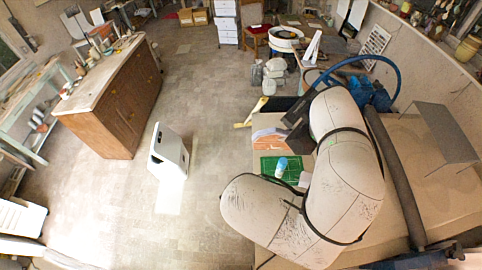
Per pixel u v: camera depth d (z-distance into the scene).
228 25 2.661
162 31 3.906
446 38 0.794
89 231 1.332
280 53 2.874
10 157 1.404
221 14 2.522
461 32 0.671
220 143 1.877
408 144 0.734
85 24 2.790
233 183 0.228
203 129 1.997
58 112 1.128
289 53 2.283
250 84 2.407
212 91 2.364
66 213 1.422
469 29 0.623
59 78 2.424
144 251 1.263
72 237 1.279
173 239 1.332
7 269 0.833
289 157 0.746
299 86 2.124
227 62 2.767
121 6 3.141
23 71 1.689
